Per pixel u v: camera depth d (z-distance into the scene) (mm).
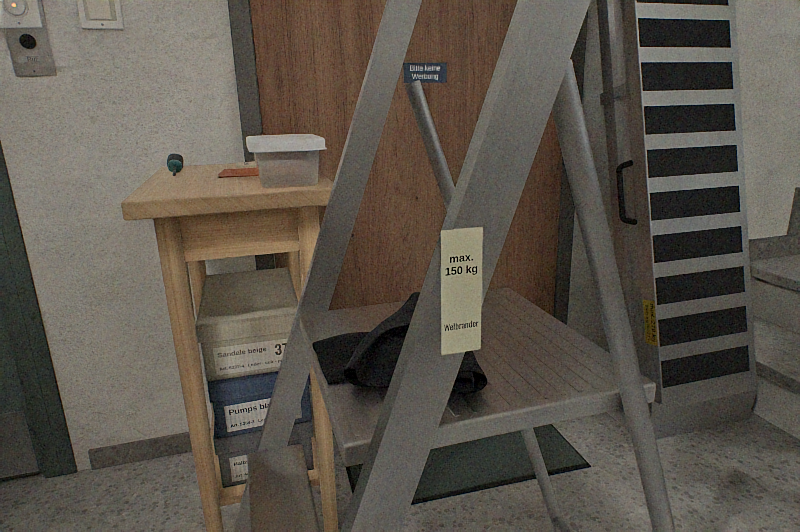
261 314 999
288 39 1320
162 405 1487
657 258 1481
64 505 1340
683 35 1482
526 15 337
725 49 1524
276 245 902
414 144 1484
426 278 383
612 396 518
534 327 665
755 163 1873
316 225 906
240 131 1357
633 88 1429
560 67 353
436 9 1404
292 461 779
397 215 1524
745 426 1594
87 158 1274
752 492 1329
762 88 1795
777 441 1521
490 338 639
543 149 1603
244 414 1022
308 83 1361
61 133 1246
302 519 670
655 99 1464
